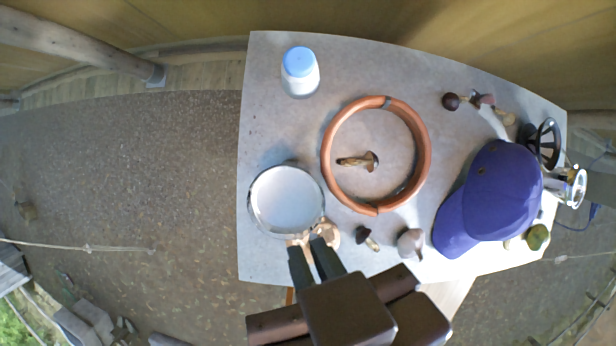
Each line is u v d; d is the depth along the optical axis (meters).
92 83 1.050
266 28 0.890
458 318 1.307
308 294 0.086
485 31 0.563
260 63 0.343
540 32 0.396
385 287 0.103
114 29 0.673
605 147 1.132
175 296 1.251
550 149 0.304
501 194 0.266
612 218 1.304
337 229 0.361
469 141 0.361
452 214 0.351
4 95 0.974
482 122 0.357
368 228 0.364
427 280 0.399
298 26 0.863
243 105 0.352
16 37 0.168
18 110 1.028
